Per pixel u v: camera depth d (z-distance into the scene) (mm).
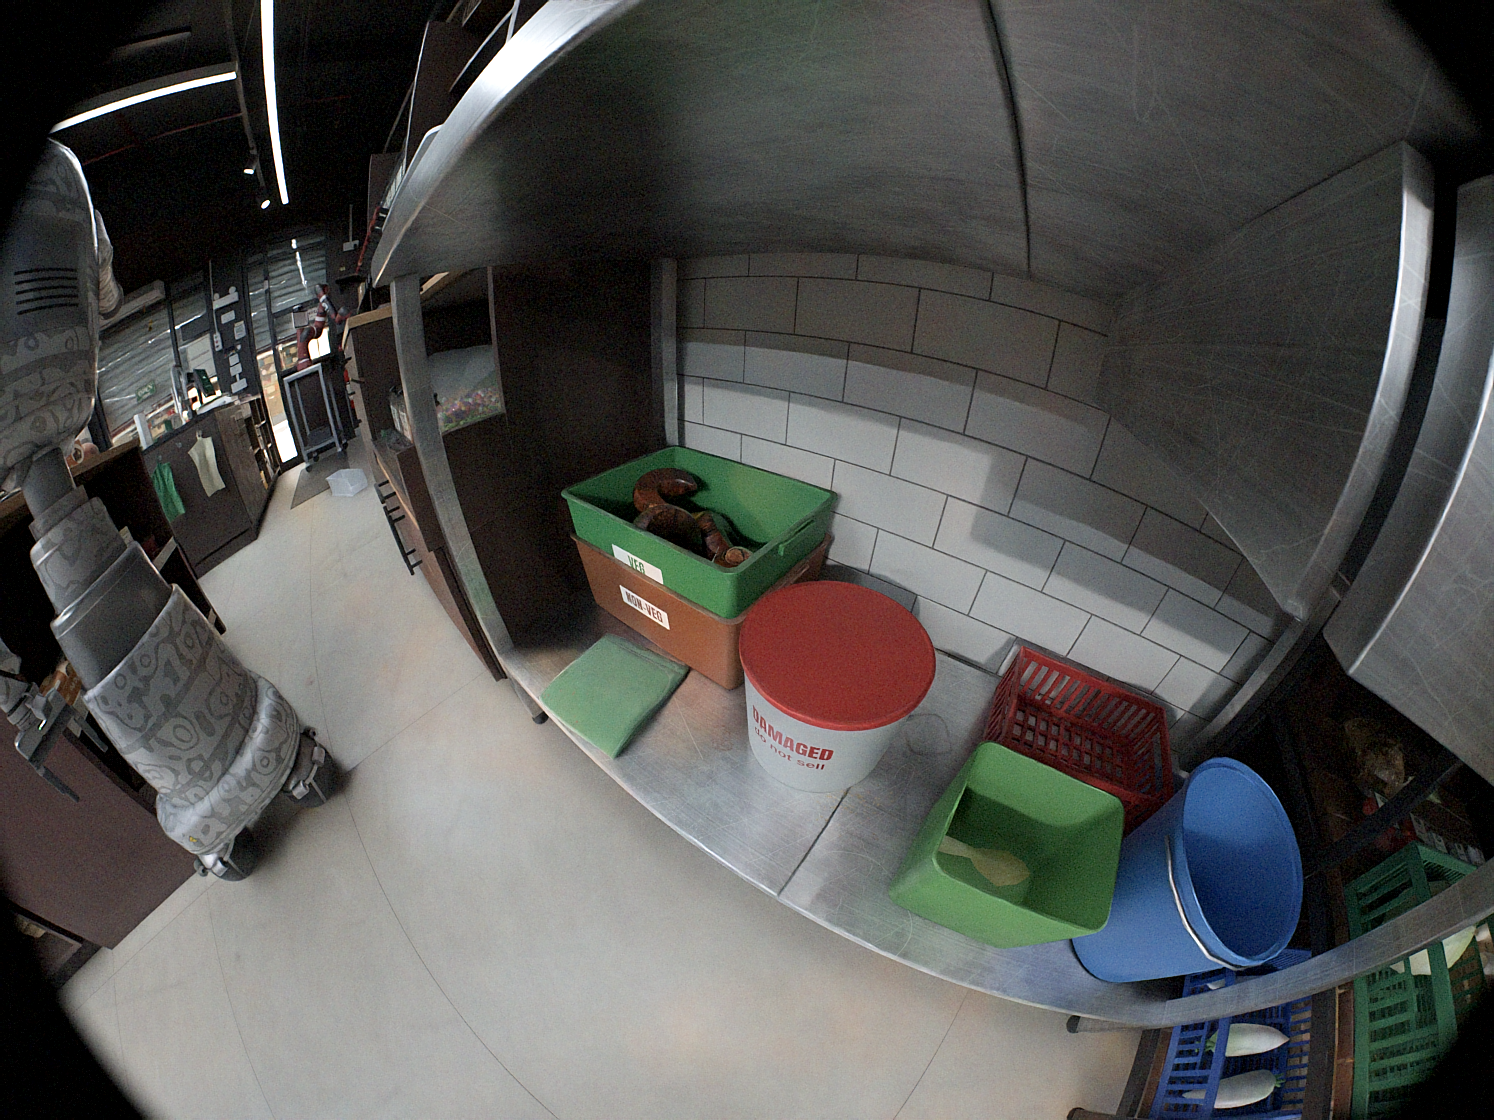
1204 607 394
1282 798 306
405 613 949
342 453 2252
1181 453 129
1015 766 352
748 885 536
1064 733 538
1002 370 464
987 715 580
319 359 2010
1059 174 100
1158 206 80
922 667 423
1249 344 66
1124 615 491
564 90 68
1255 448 68
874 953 434
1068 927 191
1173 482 374
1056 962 248
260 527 1287
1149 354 184
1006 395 477
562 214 240
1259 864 147
